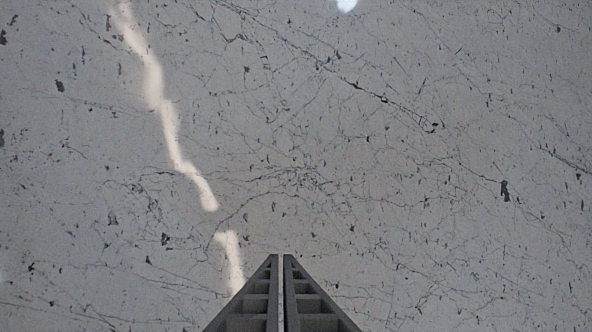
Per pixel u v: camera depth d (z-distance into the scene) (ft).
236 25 0.919
